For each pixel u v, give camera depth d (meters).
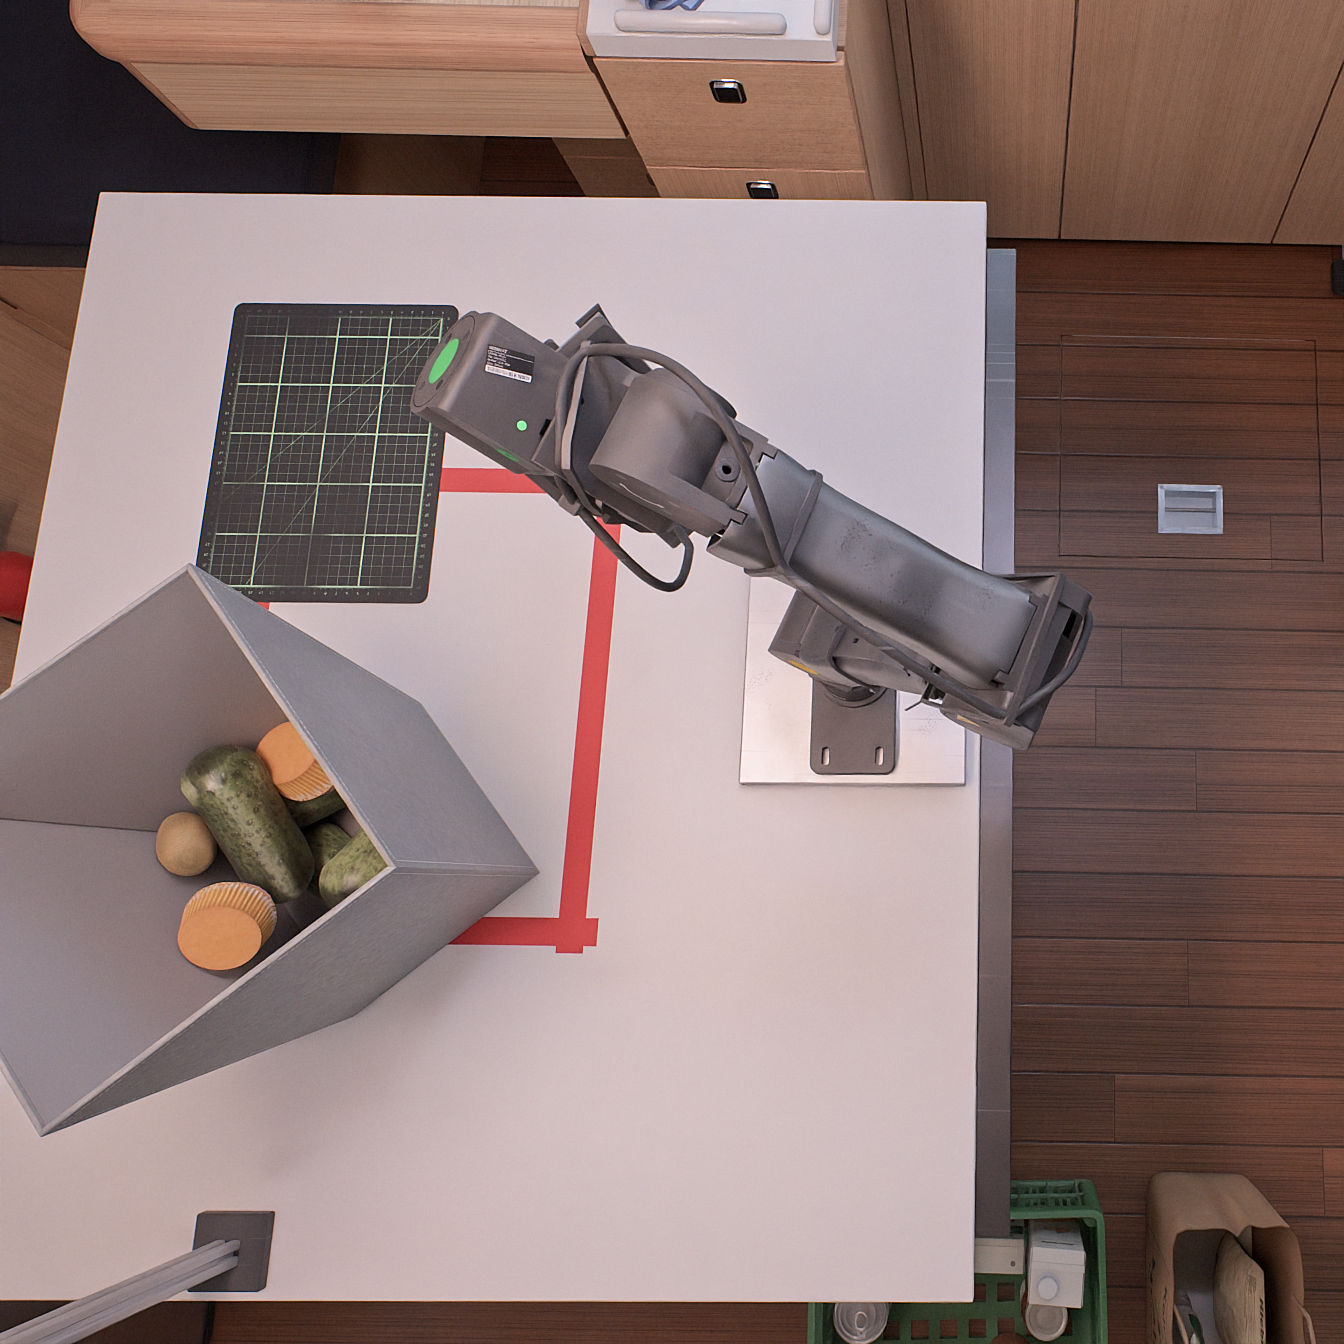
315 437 1.105
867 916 1.024
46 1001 0.744
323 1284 0.961
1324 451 1.981
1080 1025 1.790
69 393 1.114
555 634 1.072
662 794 1.044
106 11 1.115
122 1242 0.965
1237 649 1.910
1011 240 2.054
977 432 1.115
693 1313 1.704
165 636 0.783
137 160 1.373
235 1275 0.950
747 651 1.053
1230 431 1.986
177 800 0.928
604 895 1.025
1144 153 1.733
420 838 0.794
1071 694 1.893
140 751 0.855
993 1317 1.696
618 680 1.064
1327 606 1.927
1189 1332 1.560
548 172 1.915
